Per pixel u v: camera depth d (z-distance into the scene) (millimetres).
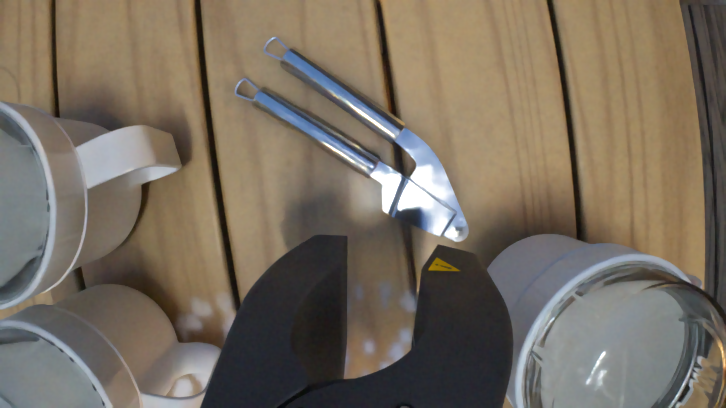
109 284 282
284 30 289
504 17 288
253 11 287
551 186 300
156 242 304
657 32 288
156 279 306
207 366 295
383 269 306
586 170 299
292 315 126
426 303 141
